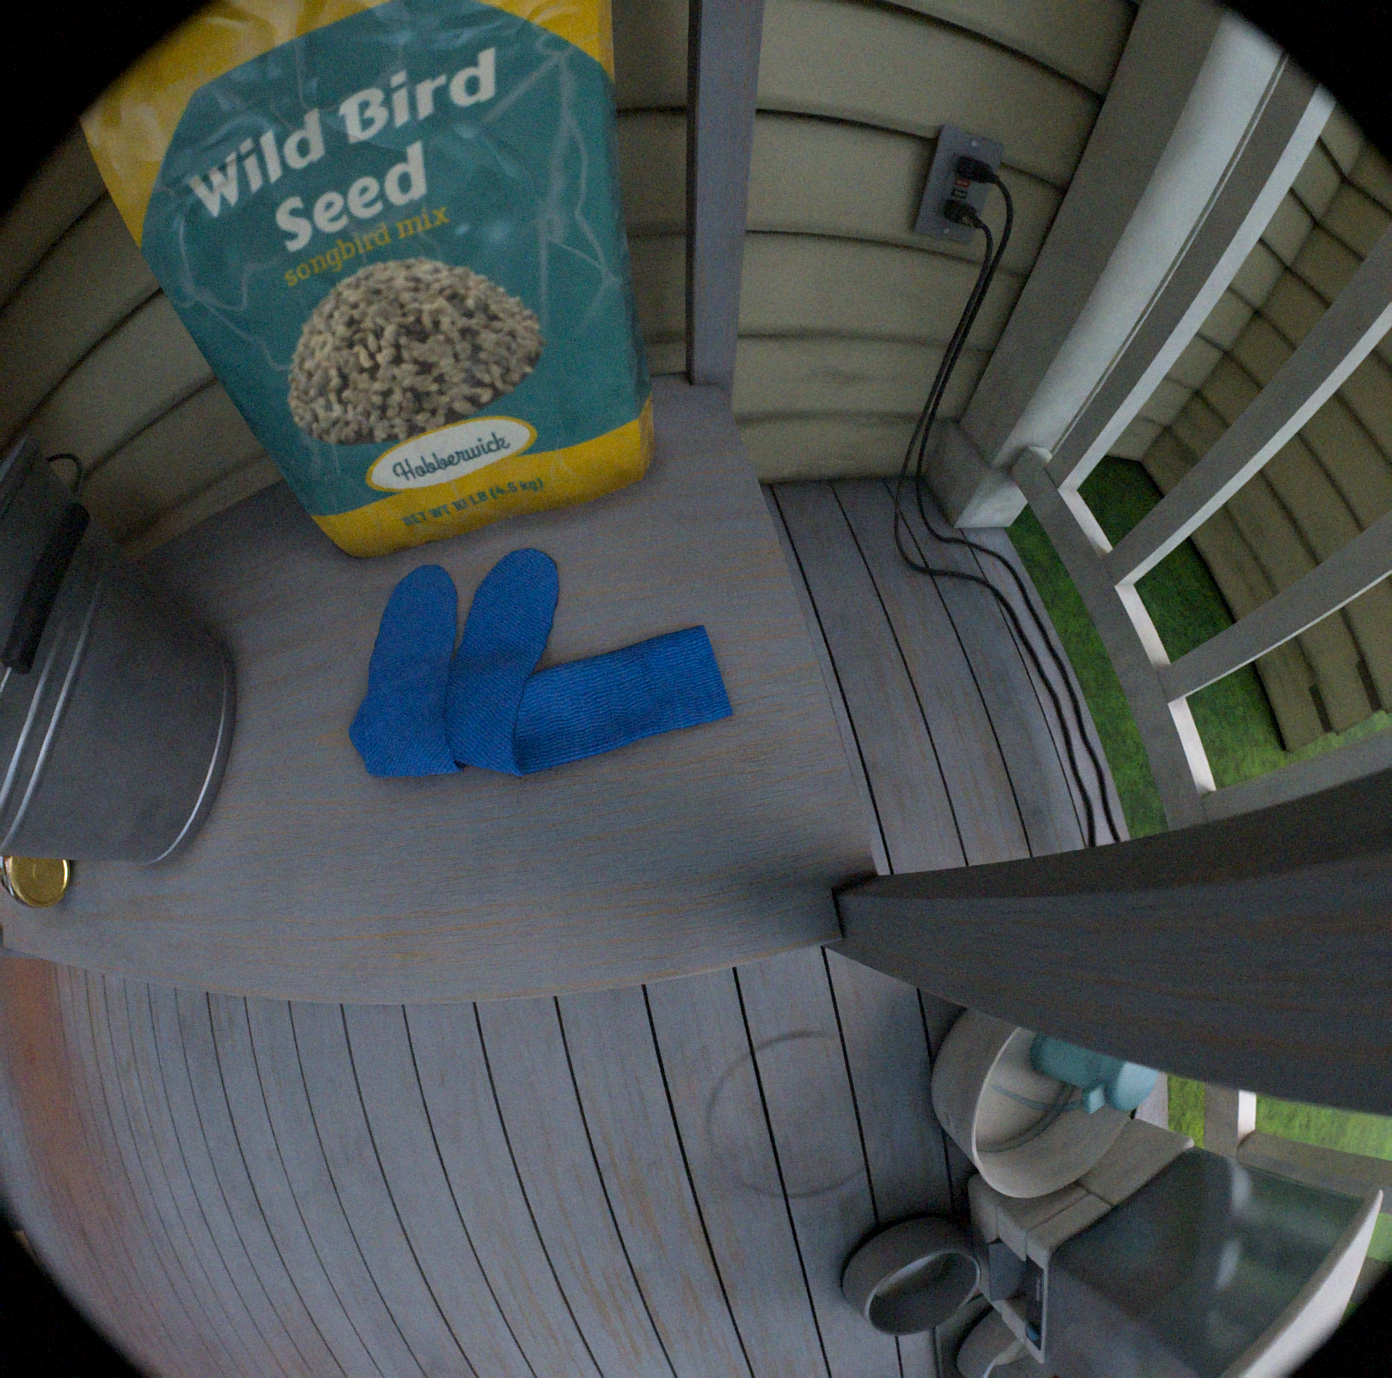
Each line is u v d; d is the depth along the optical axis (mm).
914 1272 287
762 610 301
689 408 370
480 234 139
